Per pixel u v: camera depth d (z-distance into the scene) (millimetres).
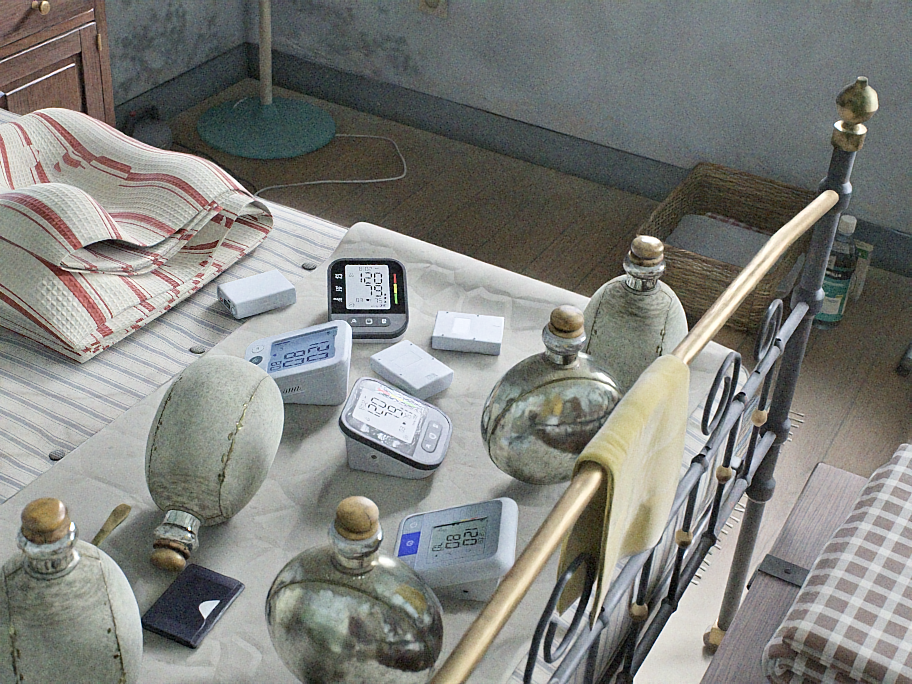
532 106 3500
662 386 1148
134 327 1780
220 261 1925
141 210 1942
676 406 1172
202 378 1463
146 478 1452
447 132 3665
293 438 1632
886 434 2674
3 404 1655
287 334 1749
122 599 1195
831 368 2857
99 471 1559
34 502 1144
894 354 2917
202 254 1906
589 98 3404
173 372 1738
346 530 1180
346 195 3363
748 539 2009
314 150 3544
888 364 2883
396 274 1852
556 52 3388
